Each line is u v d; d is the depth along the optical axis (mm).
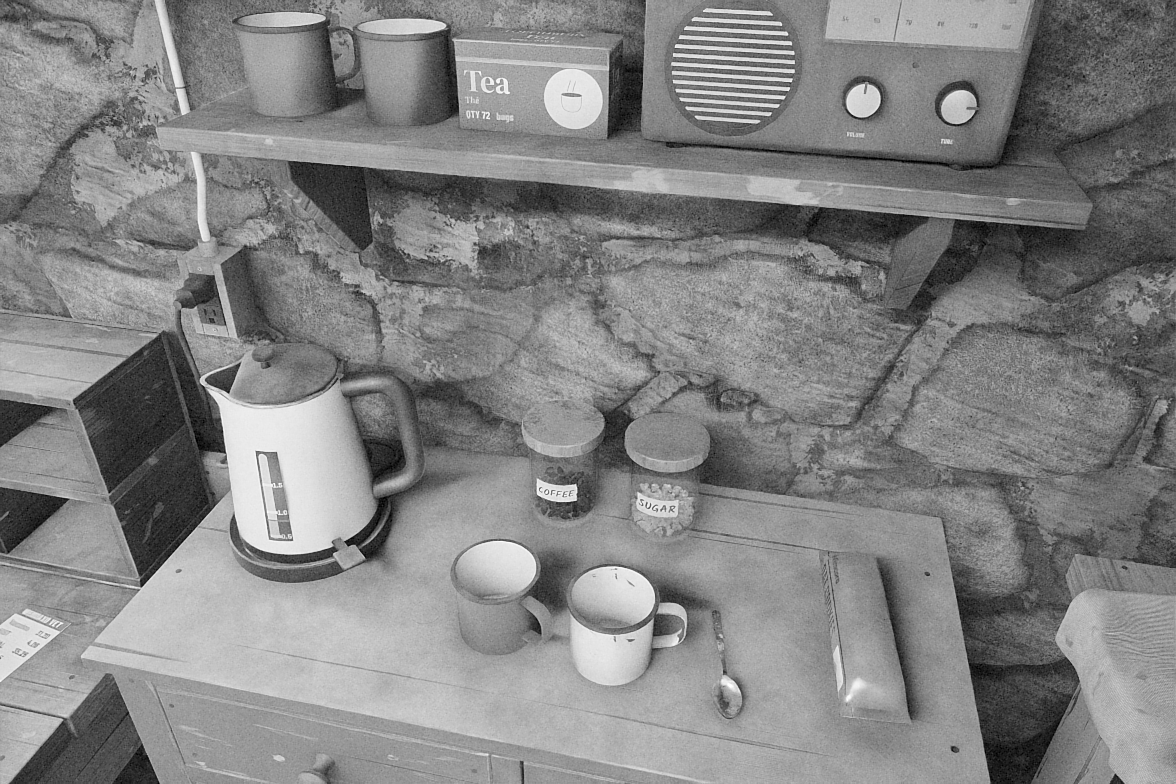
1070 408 966
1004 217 676
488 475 1108
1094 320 934
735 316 993
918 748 784
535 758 786
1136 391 958
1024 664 1207
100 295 1174
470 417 1170
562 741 784
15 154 1083
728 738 789
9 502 1167
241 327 1099
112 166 1094
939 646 883
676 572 967
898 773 762
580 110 768
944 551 1002
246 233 1107
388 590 937
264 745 899
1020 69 666
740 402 1070
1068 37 779
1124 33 768
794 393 1027
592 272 1019
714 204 933
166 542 1187
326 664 853
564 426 983
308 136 772
